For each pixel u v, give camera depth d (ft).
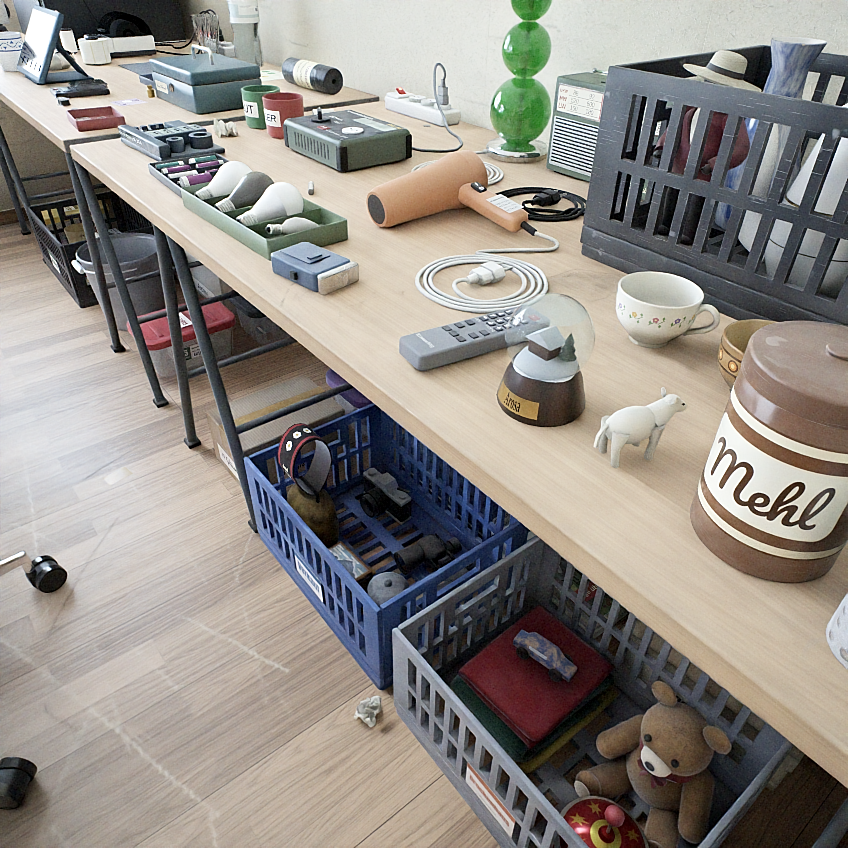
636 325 2.255
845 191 2.072
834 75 3.190
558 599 4.292
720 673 1.374
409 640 3.471
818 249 2.351
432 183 3.206
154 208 3.404
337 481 5.088
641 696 3.748
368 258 2.936
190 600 4.412
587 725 3.763
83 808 3.367
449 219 3.347
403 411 2.045
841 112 2.004
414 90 5.619
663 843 3.094
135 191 3.613
